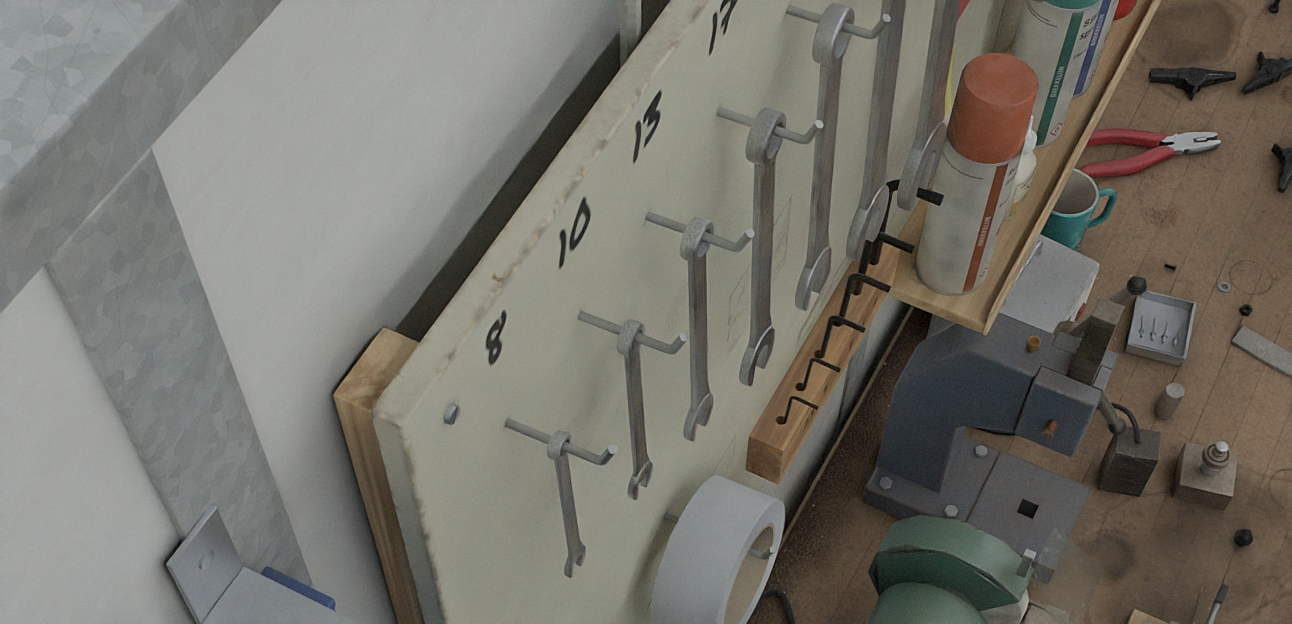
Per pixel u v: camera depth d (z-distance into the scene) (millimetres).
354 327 677
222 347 580
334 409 693
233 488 631
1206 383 1958
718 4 777
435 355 659
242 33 512
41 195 457
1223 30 2251
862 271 1309
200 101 513
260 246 583
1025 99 1275
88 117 461
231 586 655
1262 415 1935
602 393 868
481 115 704
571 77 776
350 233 640
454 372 668
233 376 595
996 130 1292
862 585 1821
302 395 660
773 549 1086
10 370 483
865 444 1913
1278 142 2150
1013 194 1486
